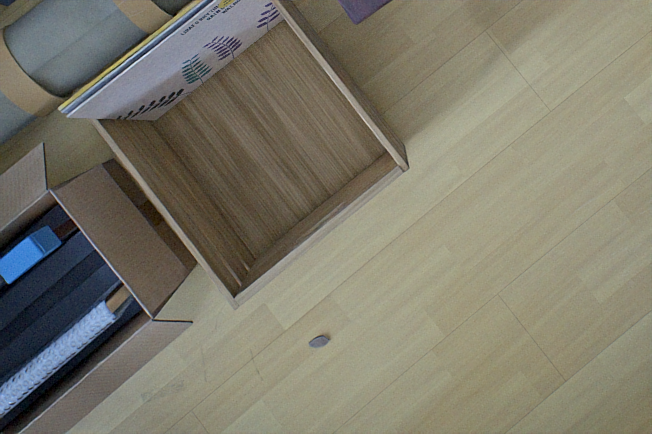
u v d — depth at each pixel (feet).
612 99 4.657
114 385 4.030
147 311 3.771
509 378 4.608
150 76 3.880
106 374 3.865
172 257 4.132
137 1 4.231
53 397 3.938
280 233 4.576
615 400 4.598
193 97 4.608
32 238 3.748
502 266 4.629
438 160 4.654
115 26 4.275
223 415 4.615
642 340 4.609
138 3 4.236
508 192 4.644
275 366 4.622
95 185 4.045
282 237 4.519
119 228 3.976
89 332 3.728
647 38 4.668
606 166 4.644
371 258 4.638
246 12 4.040
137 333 3.753
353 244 4.641
